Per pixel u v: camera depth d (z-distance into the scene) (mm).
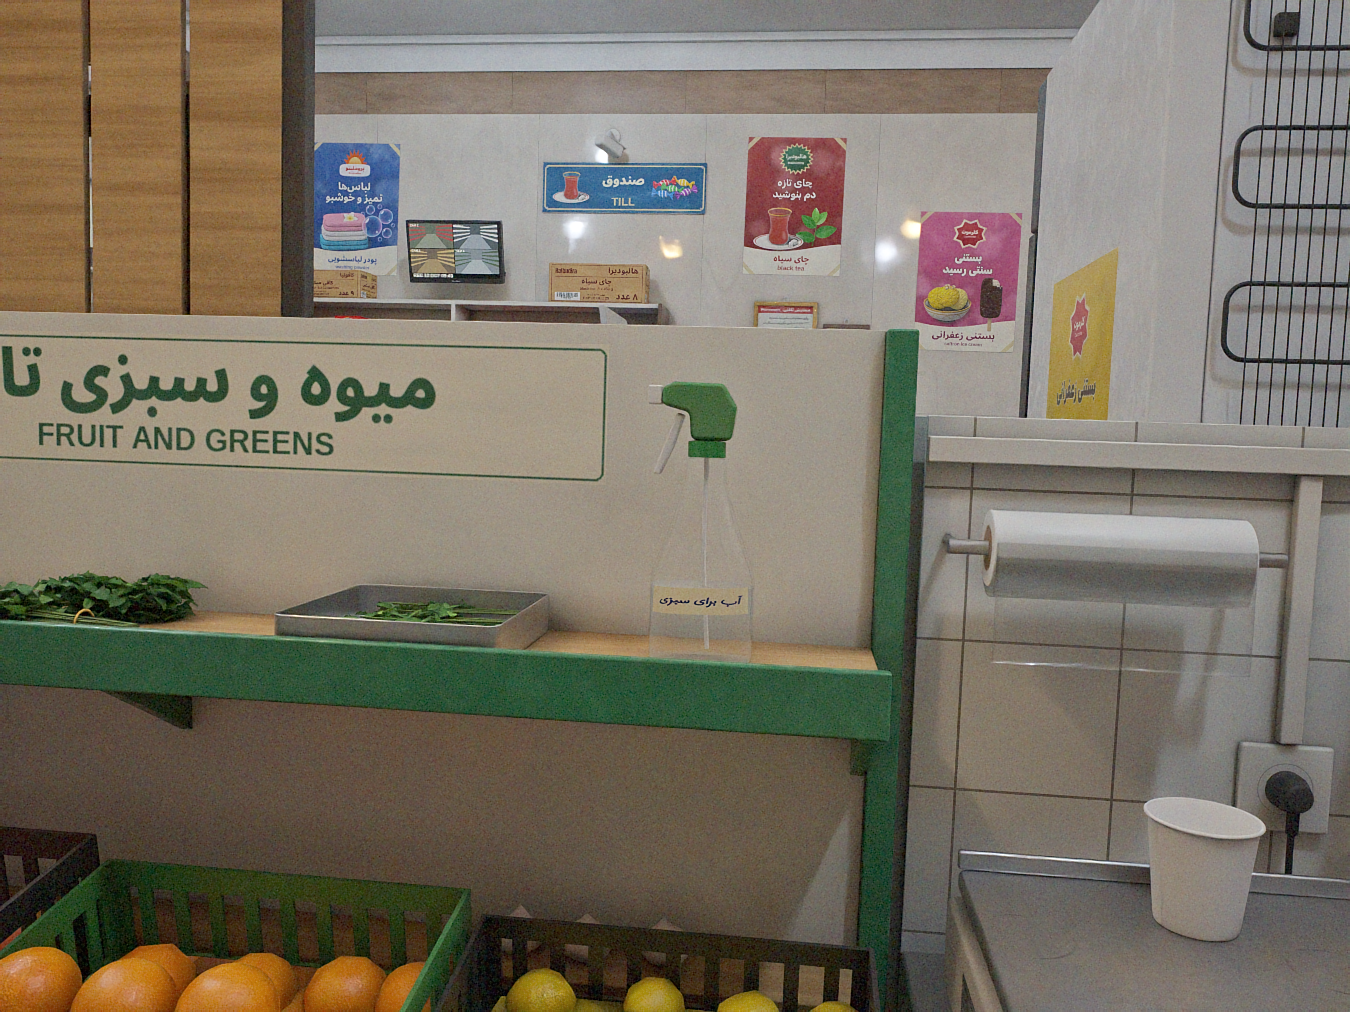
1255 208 1029
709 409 916
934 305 4941
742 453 1037
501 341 1057
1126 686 1020
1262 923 865
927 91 4876
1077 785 1032
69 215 1155
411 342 1067
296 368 1083
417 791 1102
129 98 1137
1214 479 996
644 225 5073
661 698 834
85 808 1149
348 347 1075
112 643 886
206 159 1132
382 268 5238
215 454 1100
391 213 5212
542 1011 918
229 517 1104
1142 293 1094
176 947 963
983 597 1030
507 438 1062
